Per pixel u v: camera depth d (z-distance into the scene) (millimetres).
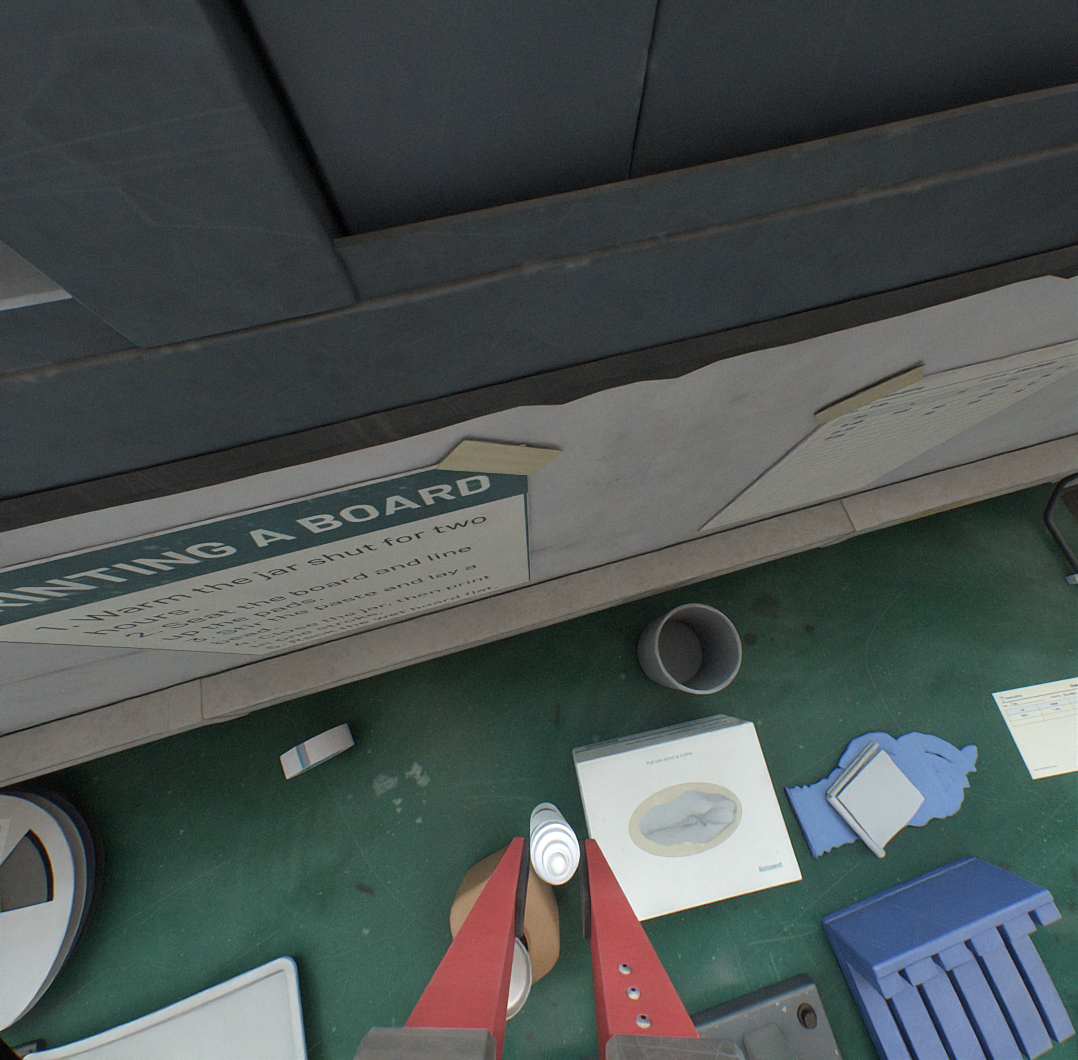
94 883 422
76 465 110
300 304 86
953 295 143
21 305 76
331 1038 392
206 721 379
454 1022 86
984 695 476
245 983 388
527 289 98
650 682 477
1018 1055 377
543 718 465
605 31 70
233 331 89
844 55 84
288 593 234
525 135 80
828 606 502
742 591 506
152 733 368
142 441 109
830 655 486
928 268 132
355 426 123
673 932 414
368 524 181
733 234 100
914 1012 385
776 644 489
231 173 64
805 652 487
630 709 469
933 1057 376
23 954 377
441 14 63
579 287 102
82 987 401
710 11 72
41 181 60
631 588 405
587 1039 392
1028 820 444
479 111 75
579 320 112
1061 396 305
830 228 106
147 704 374
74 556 142
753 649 487
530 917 354
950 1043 379
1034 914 367
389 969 405
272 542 172
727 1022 384
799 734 463
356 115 71
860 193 102
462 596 364
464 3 63
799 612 499
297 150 73
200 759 452
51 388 89
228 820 437
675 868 364
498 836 434
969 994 389
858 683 478
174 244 71
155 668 311
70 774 448
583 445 173
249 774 448
